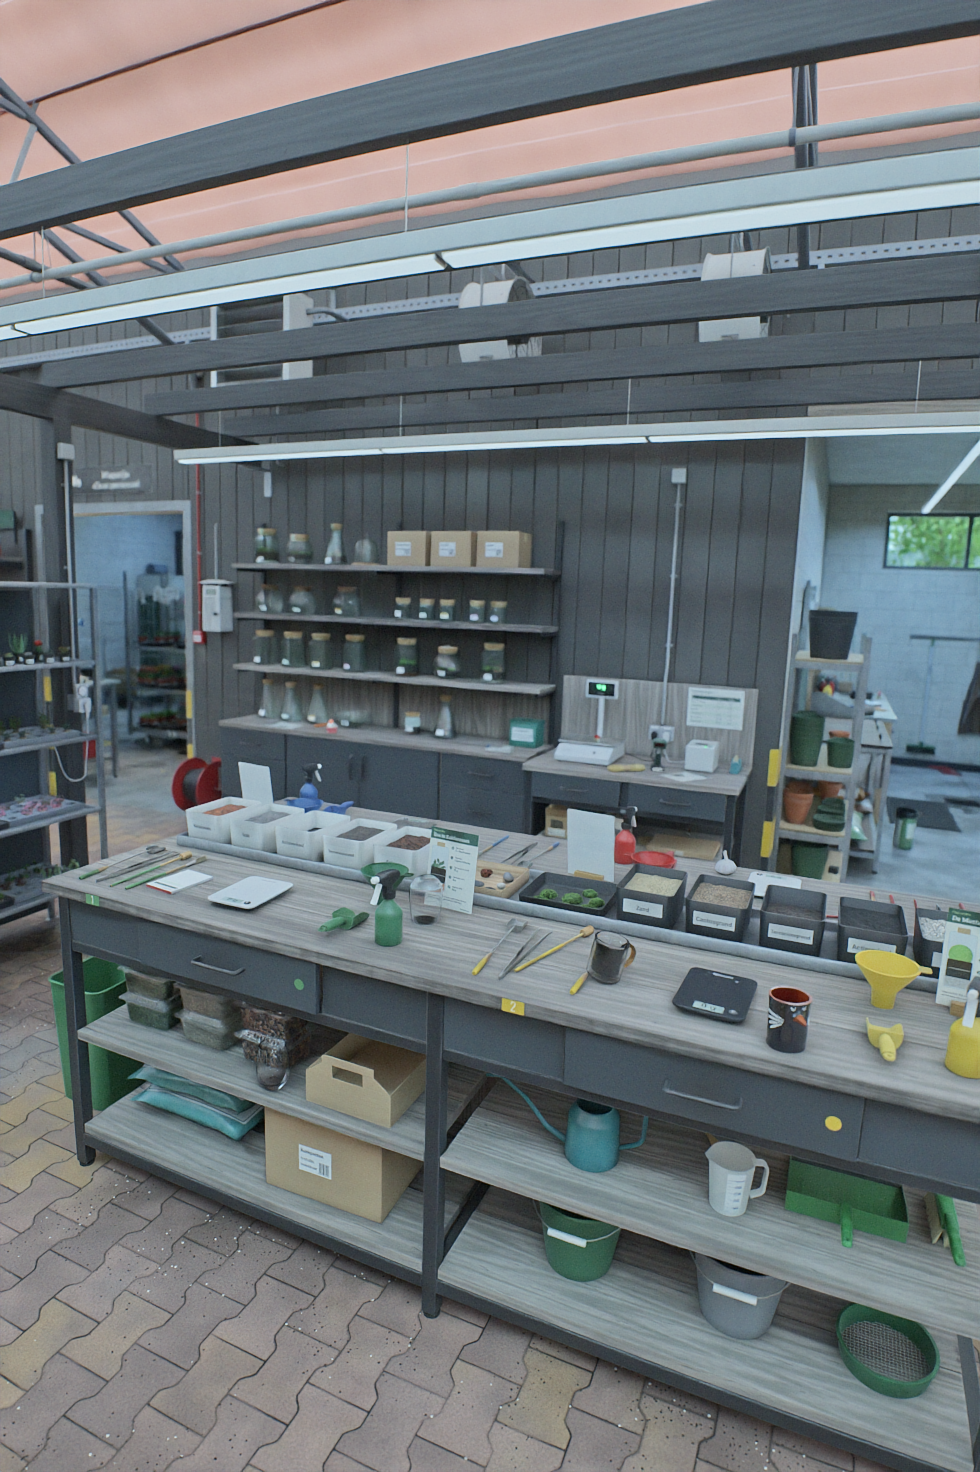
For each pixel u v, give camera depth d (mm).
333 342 3181
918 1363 1674
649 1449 1627
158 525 12412
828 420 3076
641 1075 1605
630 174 4125
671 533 4365
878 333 2974
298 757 5000
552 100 1492
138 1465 1551
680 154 2970
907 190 1282
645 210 1445
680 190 1416
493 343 3964
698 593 4350
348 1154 2044
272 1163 2145
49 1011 3273
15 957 3734
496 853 2647
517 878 2289
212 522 5599
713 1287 1689
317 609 5343
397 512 5010
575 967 1841
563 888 2322
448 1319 1929
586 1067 1652
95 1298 1936
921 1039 1565
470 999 1725
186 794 5586
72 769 4107
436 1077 1824
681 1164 1854
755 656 4274
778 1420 1600
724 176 4001
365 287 4897
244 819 2612
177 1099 2406
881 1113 1447
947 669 8978
